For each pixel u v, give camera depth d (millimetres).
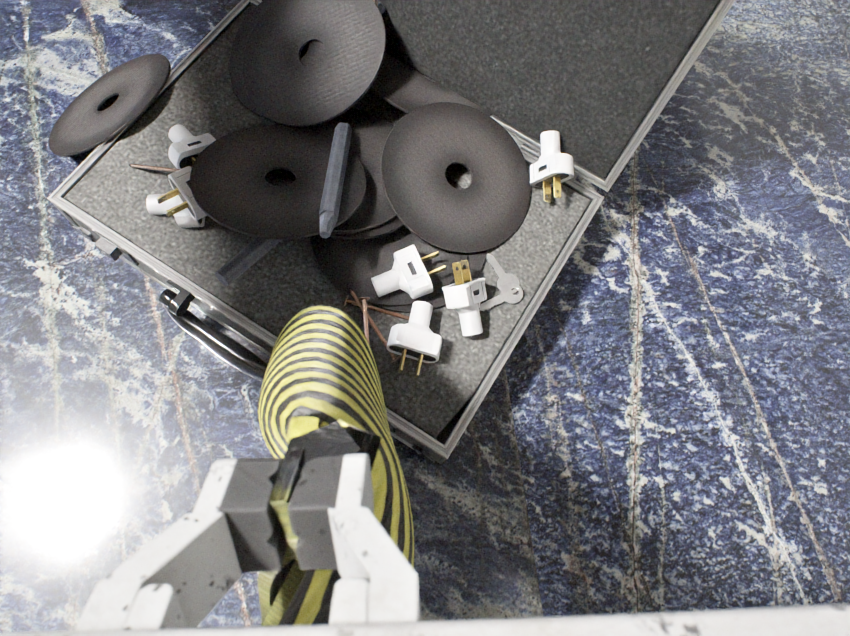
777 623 87
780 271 578
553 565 480
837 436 531
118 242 475
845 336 562
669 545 491
